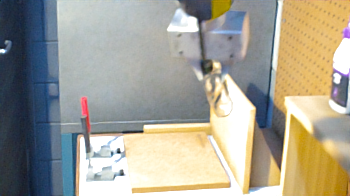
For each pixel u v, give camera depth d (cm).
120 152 143.6
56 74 280.0
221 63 80.7
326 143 93.2
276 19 170.4
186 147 147.2
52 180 297.5
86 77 162.3
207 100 173.0
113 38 160.4
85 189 126.8
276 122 166.1
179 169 135.1
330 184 119.5
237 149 131.5
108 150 142.3
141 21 160.6
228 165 140.2
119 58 162.7
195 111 173.3
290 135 113.5
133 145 146.6
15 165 243.2
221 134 147.1
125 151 142.9
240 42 75.7
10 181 227.2
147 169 134.1
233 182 133.8
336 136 94.1
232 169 136.4
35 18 269.1
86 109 138.0
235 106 132.5
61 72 160.2
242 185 127.7
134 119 169.7
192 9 72.7
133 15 159.6
